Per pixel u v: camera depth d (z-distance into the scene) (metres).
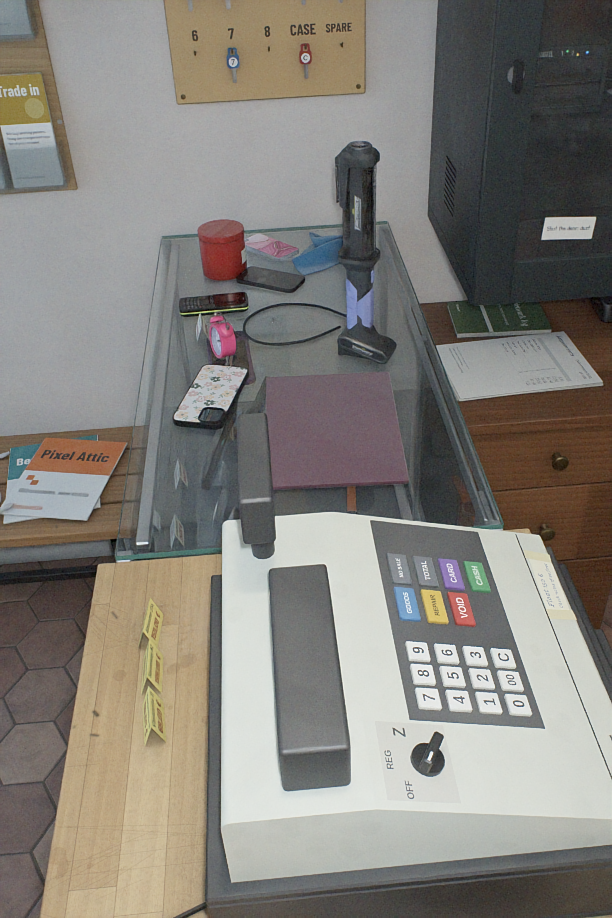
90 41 1.625
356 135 1.775
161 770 0.833
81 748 0.856
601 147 1.827
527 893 0.671
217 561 1.059
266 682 0.687
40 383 2.078
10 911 1.659
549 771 0.656
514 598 0.805
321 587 0.699
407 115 1.758
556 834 0.642
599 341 1.844
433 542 0.843
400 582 0.783
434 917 0.684
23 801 1.841
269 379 1.373
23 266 1.891
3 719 2.008
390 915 0.675
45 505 1.893
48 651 2.165
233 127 1.744
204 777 0.826
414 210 1.885
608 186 1.515
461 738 0.663
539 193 1.512
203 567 1.051
